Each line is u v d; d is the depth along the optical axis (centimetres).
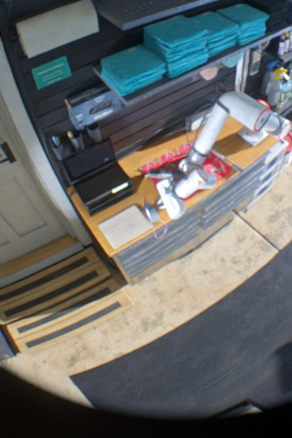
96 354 136.8
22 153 136.6
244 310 169.7
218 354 141.2
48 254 184.2
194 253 211.3
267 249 211.1
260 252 209.4
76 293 170.8
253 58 198.6
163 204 147.0
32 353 125.8
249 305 172.8
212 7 159.5
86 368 125.3
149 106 166.3
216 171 163.6
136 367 131.2
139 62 117.0
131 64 115.7
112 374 124.1
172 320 165.2
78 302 164.3
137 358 137.6
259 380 119.3
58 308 157.5
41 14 95.6
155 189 154.3
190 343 149.4
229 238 221.4
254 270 197.0
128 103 111.9
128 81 109.2
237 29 136.7
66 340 142.4
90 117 132.1
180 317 167.3
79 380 115.0
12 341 129.5
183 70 124.7
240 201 201.3
